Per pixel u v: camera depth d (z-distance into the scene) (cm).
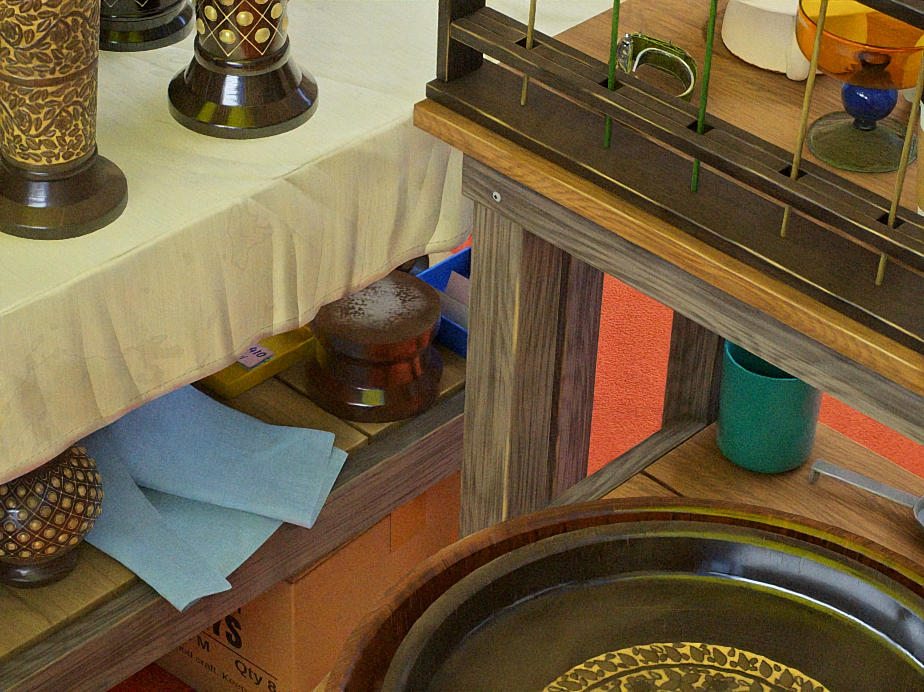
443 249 178.8
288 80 168.6
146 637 185.1
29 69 150.3
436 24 182.1
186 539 189.0
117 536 187.5
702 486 192.1
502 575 133.9
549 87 167.1
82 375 156.5
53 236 156.1
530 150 159.8
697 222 151.5
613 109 154.0
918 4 134.0
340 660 129.0
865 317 144.5
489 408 177.8
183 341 162.3
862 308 144.5
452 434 204.6
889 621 134.1
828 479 193.4
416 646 128.6
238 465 196.2
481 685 130.8
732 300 154.7
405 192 173.5
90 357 156.6
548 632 134.4
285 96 168.3
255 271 165.3
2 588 183.9
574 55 158.6
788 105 166.2
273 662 211.2
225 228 161.0
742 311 154.5
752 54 169.8
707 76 149.7
